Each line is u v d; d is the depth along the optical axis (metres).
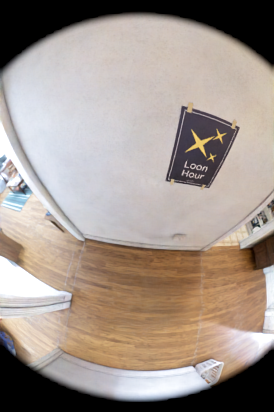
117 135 0.452
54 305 0.757
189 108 0.309
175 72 0.198
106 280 1.378
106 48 0.118
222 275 1.373
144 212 0.938
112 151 0.525
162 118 0.369
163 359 0.575
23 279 0.828
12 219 1.787
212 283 1.316
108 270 1.472
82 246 1.662
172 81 0.232
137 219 1.044
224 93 0.207
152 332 0.913
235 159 0.433
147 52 0.140
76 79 0.217
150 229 1.187
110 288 1.311
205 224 0.995
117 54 0.147
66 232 1.783
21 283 0.679
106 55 0.146
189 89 0.244
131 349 0.718
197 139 0.412
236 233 1.849
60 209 1.086
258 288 1.038
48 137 0.437
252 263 1.400
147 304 1.191
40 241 1.604
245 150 0.371
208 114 0.306
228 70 0.115
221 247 1.688
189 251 1.676
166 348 0.715
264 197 0.568
